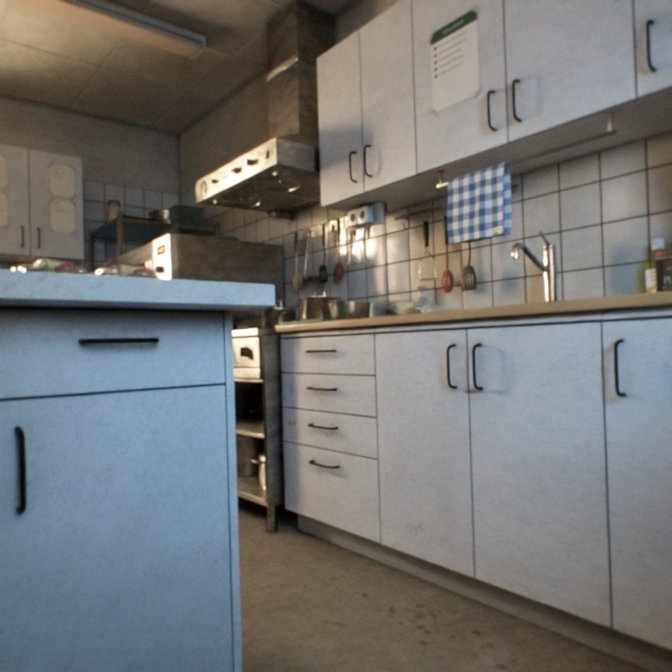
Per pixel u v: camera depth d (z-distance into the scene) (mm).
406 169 2188
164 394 1048
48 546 918
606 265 1943
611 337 1341
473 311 1627
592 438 1381
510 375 1557
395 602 1745
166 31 3069
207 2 2906
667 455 1250
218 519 1110
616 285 1917
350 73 2436
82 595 948
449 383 1683
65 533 935
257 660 1443
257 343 2435
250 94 3766
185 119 4364
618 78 1560
